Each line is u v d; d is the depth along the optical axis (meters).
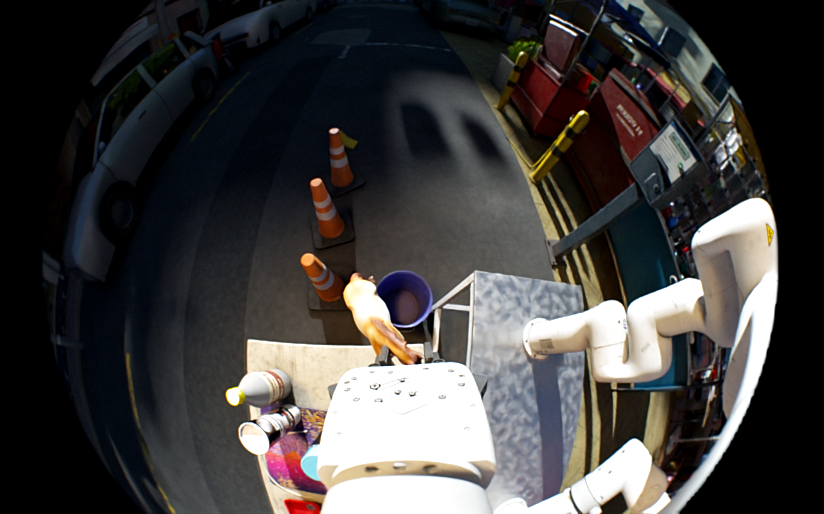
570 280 1.500
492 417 0.503
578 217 1.757
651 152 0.566
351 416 0.108
